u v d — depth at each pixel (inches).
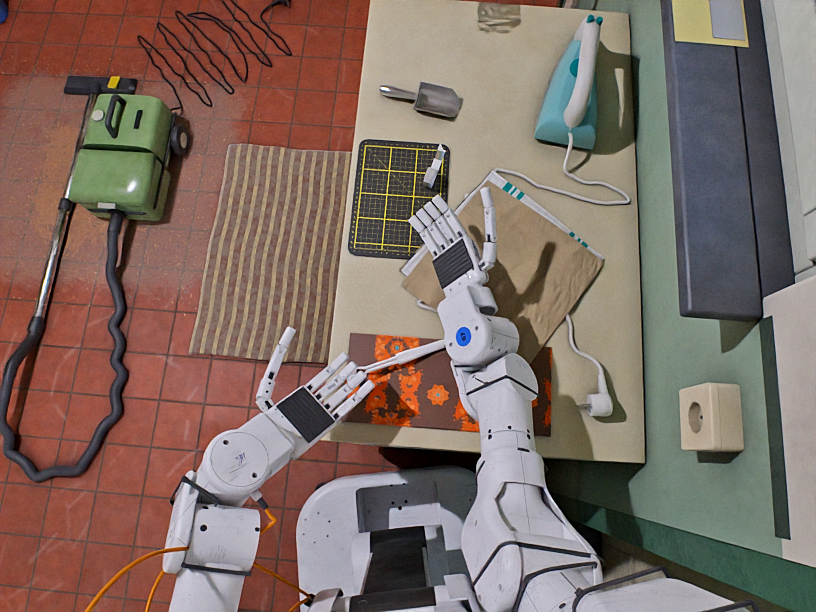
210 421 69.43
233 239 75.32
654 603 15.85
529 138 41.95
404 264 39.16
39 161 78.53
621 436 36.36
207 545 24.14
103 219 76.29
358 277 39.00
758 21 28.76
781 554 22.19
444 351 37.54
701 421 27.80
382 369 37.19
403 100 42.70
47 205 76.78
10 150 78.96
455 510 52.96
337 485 53.52
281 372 71.10
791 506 21.86
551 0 86.48
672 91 27.89
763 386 24.35
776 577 22.35
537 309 38.27
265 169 78.00
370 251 39.38
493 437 29.51
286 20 85.04
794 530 21.55
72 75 81.14
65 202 74.89
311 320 72.59
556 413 36.71
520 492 27.20
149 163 70.68
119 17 85.04
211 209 76.80
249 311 72.87
